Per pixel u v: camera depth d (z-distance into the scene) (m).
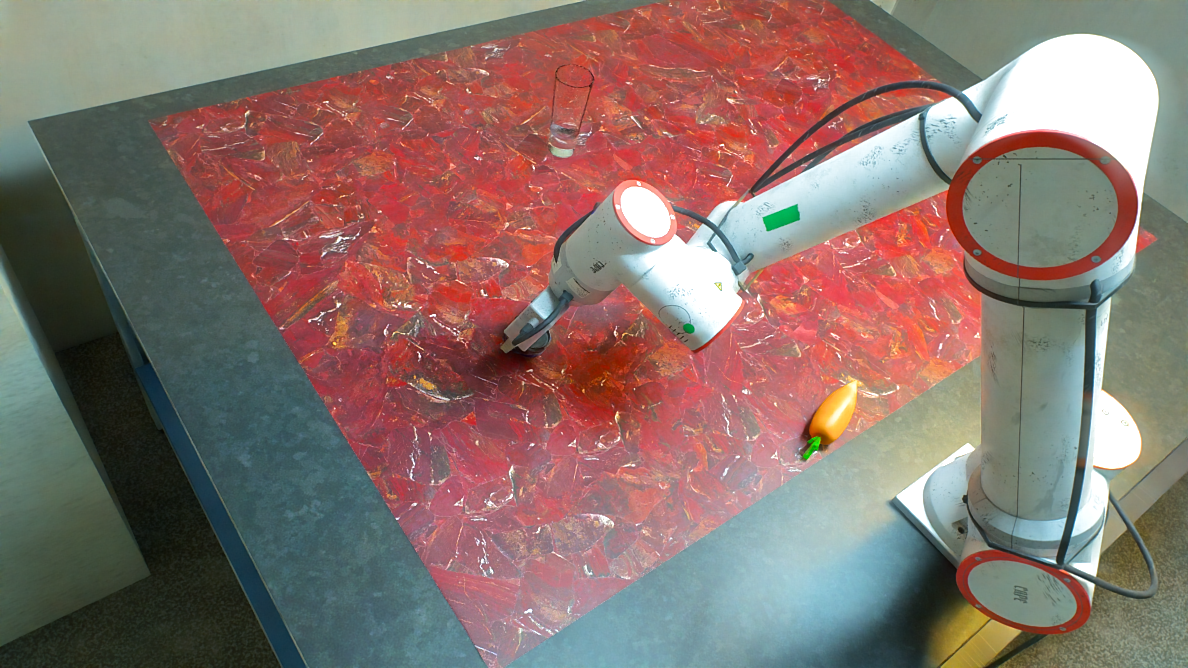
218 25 1.562
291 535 0.903
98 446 1.749
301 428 0.986
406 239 1.205
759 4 1.826
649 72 1.585
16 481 1.227
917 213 1.452
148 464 1.743
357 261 1.163
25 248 1.649
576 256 0.930
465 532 0.939
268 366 1.032
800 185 0.874
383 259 1.174
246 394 1.002
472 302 1.152
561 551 0.944
